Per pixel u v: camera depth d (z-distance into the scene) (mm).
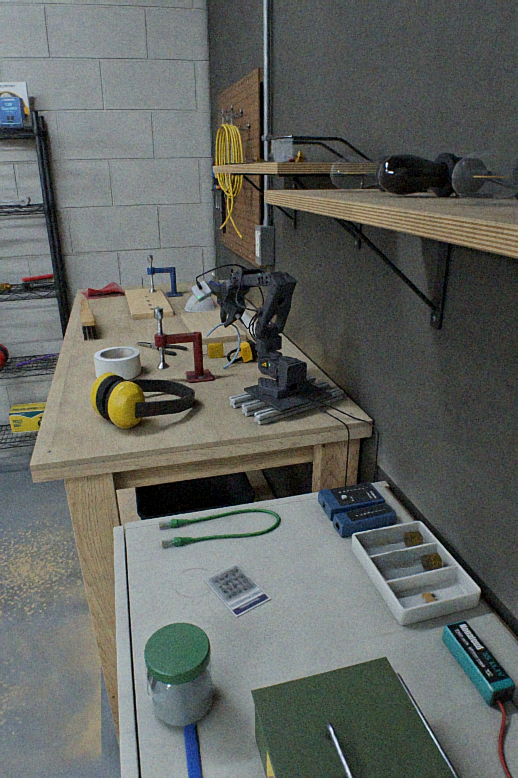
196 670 536
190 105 2291
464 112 678
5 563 1945
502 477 690
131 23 2110
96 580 1066
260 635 683
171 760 529
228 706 588
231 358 1392
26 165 2211
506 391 665
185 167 2386
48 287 2306
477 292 700
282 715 497
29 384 2574
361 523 868
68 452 934
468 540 779
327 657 649
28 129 2013
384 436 1018
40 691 1451
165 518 918
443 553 793
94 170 2291
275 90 1421
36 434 2680
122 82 2187
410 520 907
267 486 1959
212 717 575
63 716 1382
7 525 2161
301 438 1019
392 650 657
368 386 1064
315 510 937
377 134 910
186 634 574
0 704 1409
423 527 845
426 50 739
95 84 2163
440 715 573
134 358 1254
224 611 721
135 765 527
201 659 543
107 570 1063
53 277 2416
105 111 2216
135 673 628
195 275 2587
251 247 1773
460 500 790
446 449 814
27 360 2450
